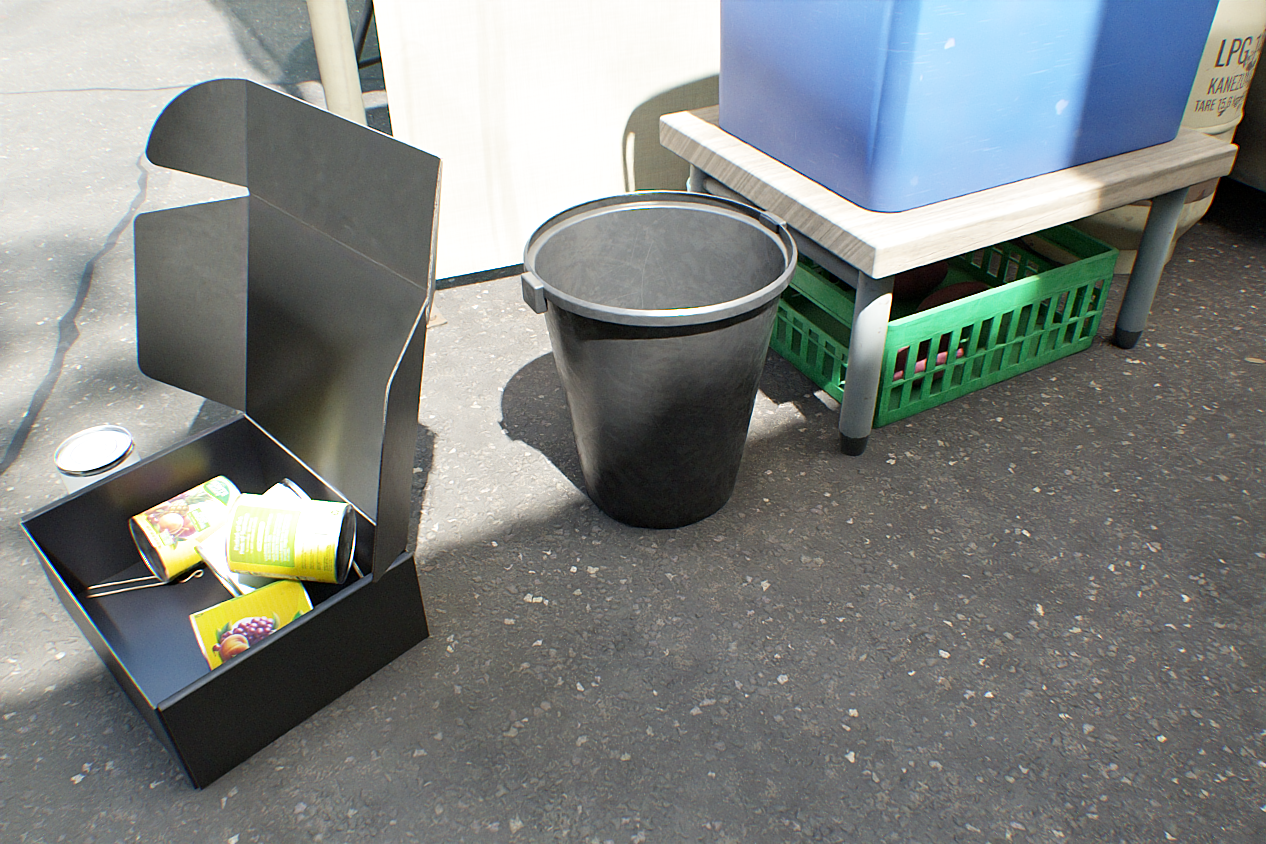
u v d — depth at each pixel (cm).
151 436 122.9
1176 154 114.9
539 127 142.3
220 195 184.5
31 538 91.4
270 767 83.8
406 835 78.6
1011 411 124.1
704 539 106.2
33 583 102.0
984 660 92.1
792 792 81.3
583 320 90.0
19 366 136.9
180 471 103.6
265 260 96.5
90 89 241.9
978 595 98.8
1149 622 95.3
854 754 84.1
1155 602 97.4
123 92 238.8
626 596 99.7
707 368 92.2
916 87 93.4
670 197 107.6
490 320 144.5
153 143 95.1
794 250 95.2
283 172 90.5
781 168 112.0
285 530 88.2
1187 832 77.1
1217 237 163.8
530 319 144.5
